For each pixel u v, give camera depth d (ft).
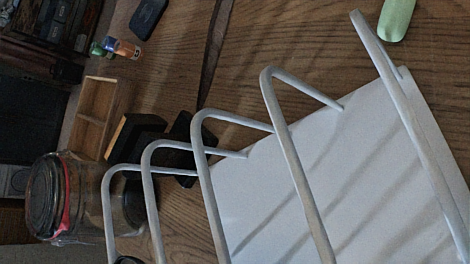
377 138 0.827
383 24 0.841
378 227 0.781
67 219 1.068
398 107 0.404
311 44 1.080
